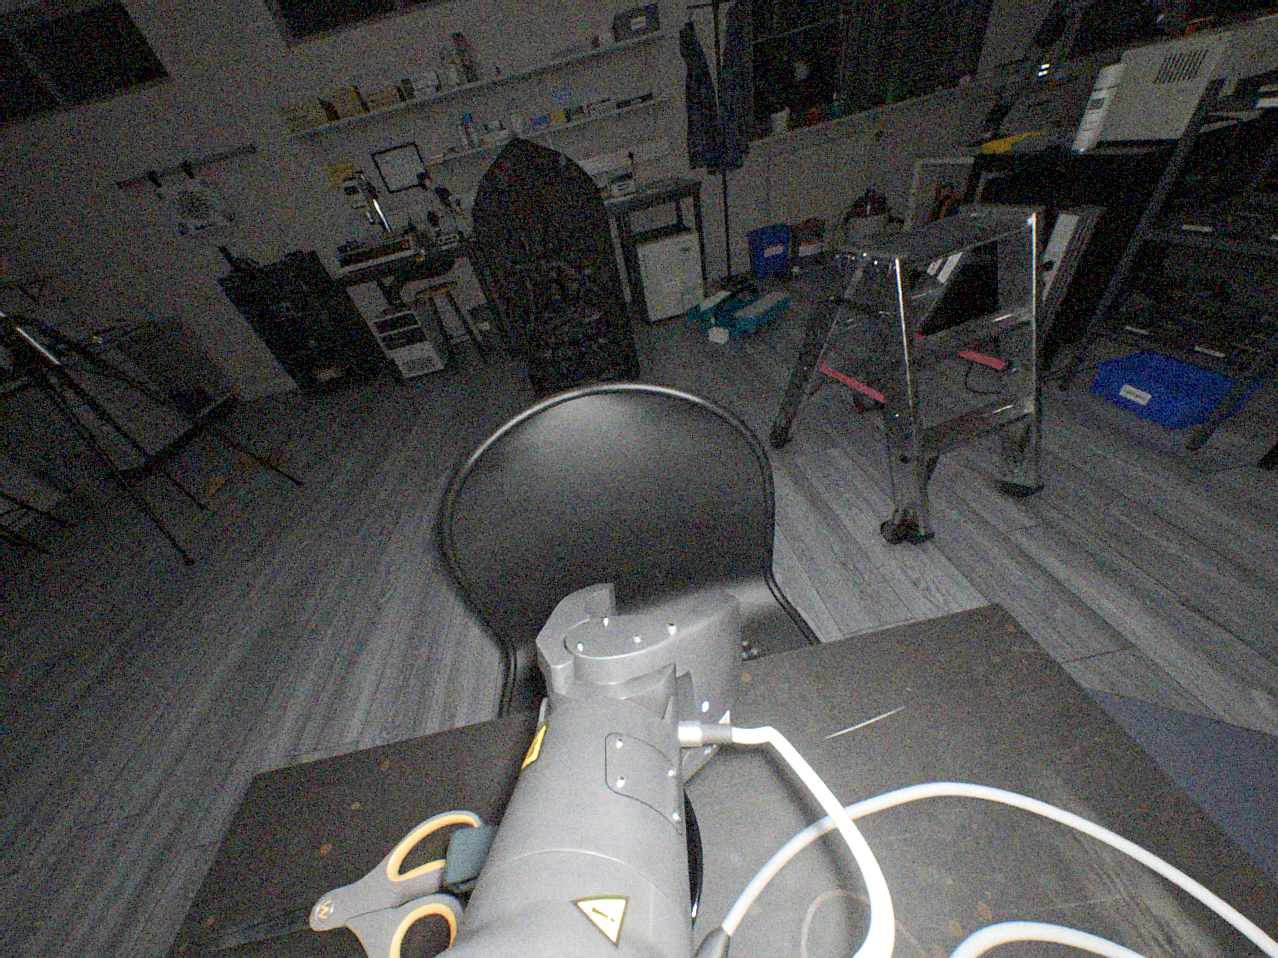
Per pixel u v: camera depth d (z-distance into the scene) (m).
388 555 1.736
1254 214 1.207
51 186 2.831
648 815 0.128
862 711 0.315
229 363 3.665
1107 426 1.460
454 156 2.805
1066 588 1.073
